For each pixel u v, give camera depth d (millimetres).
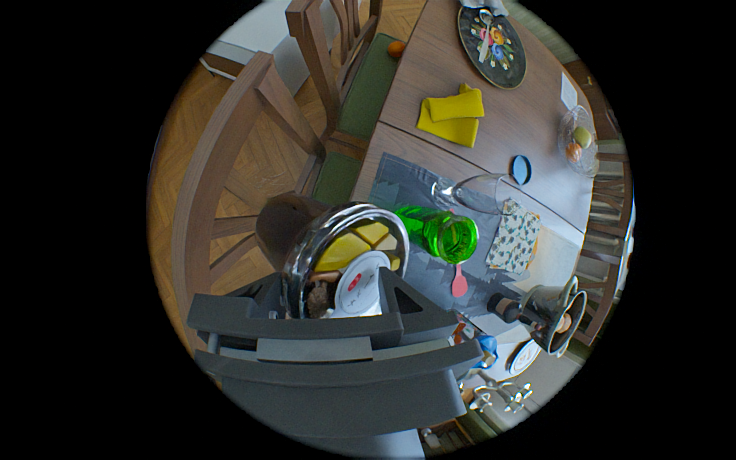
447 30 417
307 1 167
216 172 185
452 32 421
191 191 151
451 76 432
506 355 596
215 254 948
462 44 432
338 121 639
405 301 114
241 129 201
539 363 1520
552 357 1417
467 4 397
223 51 554
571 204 612
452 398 51
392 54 617
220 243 955
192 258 170
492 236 502
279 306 101
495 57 460
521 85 497
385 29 1078
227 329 56
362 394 51
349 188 659
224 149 182
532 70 511
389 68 656
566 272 647
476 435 1128
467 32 430
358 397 50
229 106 160
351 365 56
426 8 395
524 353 611
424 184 436
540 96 525
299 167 1049
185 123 803
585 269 1301
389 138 408
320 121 1052
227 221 249
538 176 538
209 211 196
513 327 578
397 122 409
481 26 441
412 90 410
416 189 432
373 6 461
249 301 69
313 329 65
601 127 1065
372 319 71
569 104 584
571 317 497
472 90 410
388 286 114
